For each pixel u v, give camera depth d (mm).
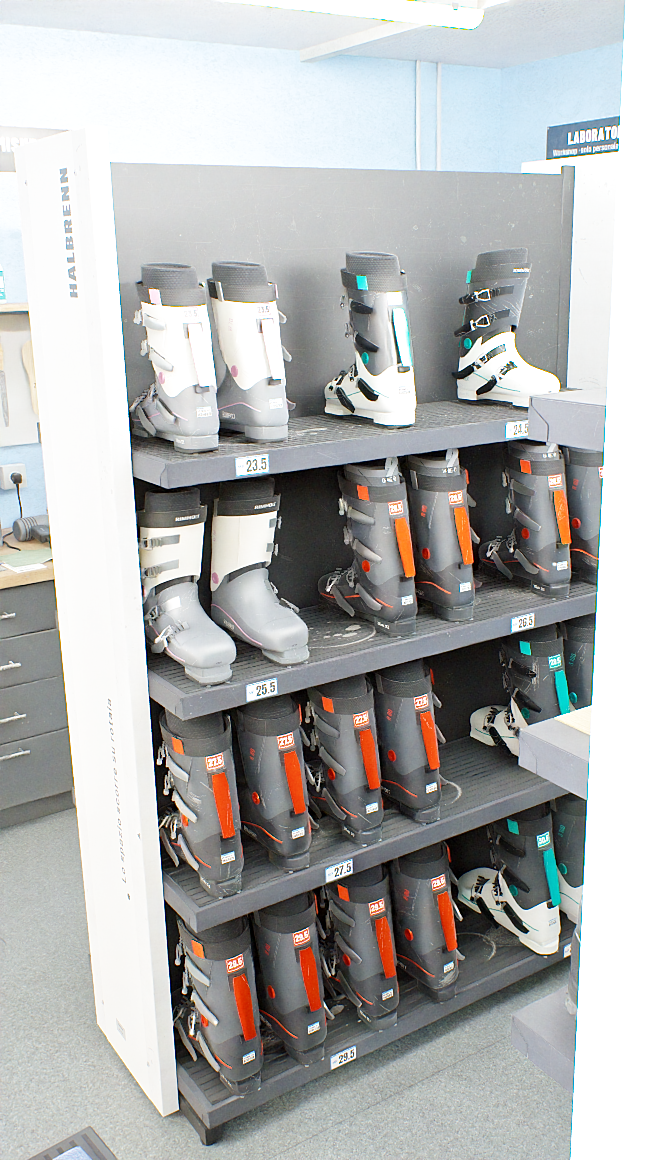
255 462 2029
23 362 3975
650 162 925
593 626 2739
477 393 2522
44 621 3593
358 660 2270
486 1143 2376
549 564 2557
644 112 921
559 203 2723
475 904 2928
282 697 2284
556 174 2697
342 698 2369
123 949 2469
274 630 2175
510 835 2757
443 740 2508
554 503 2530
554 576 2562
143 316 1985
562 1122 2428
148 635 2255
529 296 2737
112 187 2108
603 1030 1164
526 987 2877
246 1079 2354
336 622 2455
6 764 3632
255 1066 2356
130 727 2190
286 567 2521
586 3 3608
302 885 2322
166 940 2342
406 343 2188
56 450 2270
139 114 4019
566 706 2655
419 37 4104
